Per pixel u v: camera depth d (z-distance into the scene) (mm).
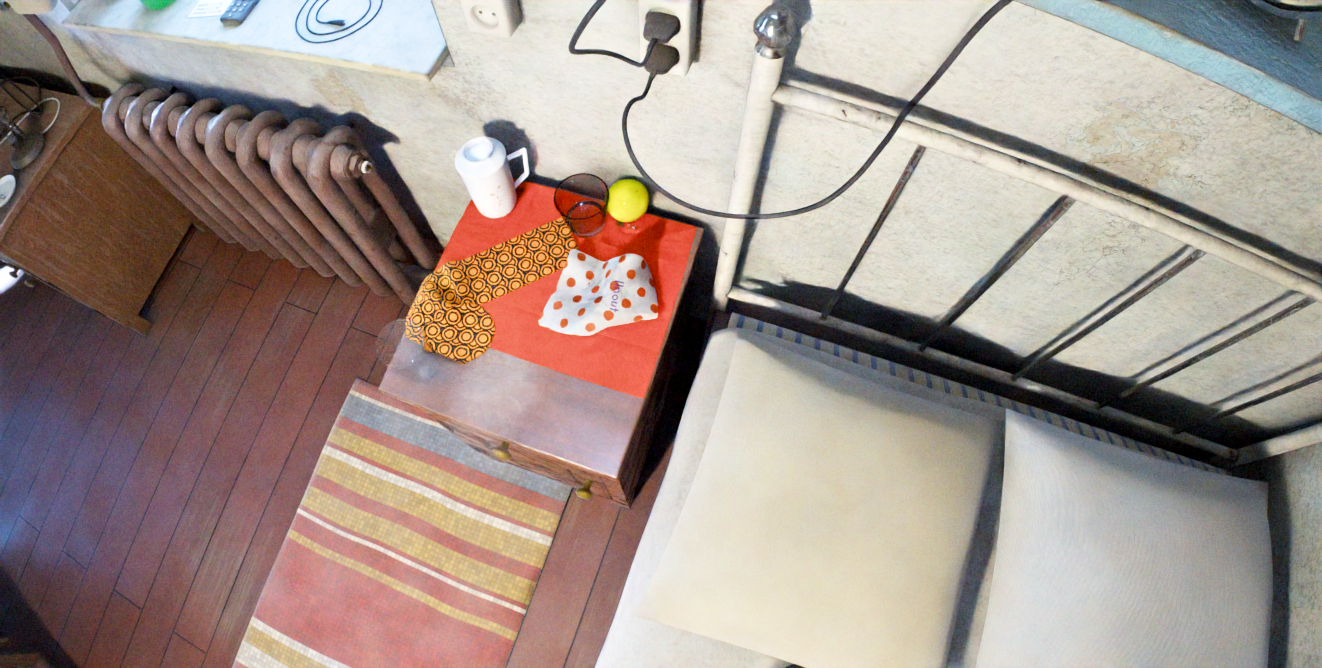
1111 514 758
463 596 1369
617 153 950
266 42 895
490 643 1325
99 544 1402
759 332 1044
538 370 932
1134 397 1032
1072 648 696
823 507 798
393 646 1322
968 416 906
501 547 1412
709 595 788
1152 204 630
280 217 1272
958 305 994
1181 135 532
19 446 1510
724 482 843
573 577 1389
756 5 617
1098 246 734
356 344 1623
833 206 885
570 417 903
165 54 1074
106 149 1333
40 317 1687
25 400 1570
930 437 847
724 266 1023
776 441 842
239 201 1243
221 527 1430
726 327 1168
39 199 1184
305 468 1493
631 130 887
